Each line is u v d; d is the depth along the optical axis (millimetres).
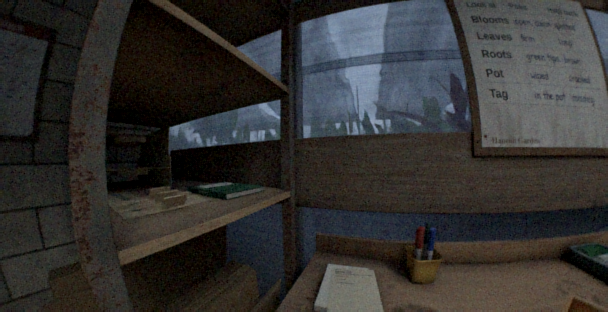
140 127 835
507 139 315
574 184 216
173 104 516
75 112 92
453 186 394
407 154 447
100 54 103
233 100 543
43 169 382
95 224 106
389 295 293
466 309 204
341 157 526
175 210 284
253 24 547
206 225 238
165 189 340
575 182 214
